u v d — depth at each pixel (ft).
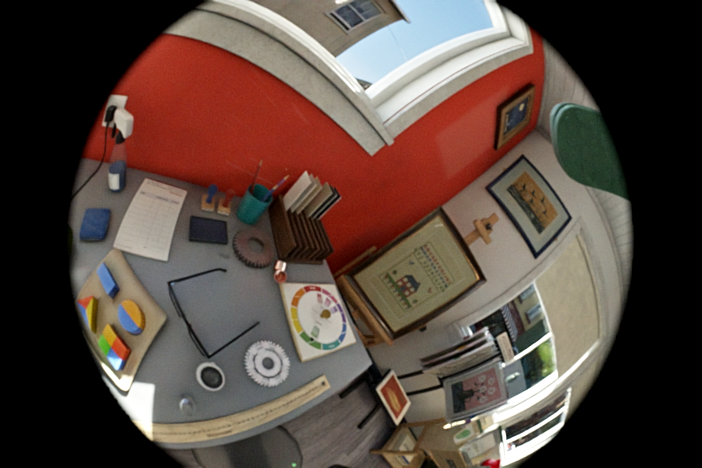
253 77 0.679
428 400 3.175
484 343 2.143
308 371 0.988
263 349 0.856
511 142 2.538
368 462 1.745
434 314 2.653
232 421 0.389
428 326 3.779
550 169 2.079
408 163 2.178
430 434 1.990
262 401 0.618
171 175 0.881
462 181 3.309
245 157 1.215
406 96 1.343
